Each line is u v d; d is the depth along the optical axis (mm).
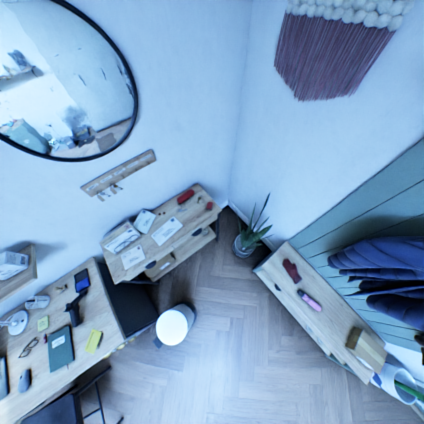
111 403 1004
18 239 574
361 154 541
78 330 756
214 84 711
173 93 623
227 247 1791
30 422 661
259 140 993
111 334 759
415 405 920
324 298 1088
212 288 1553
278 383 1098
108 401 1010
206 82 677
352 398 1000
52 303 822
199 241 1605
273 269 1228
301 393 1049
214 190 1583
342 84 463
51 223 645
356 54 374
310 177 823
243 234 1348
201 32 497
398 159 435
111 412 972
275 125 819
